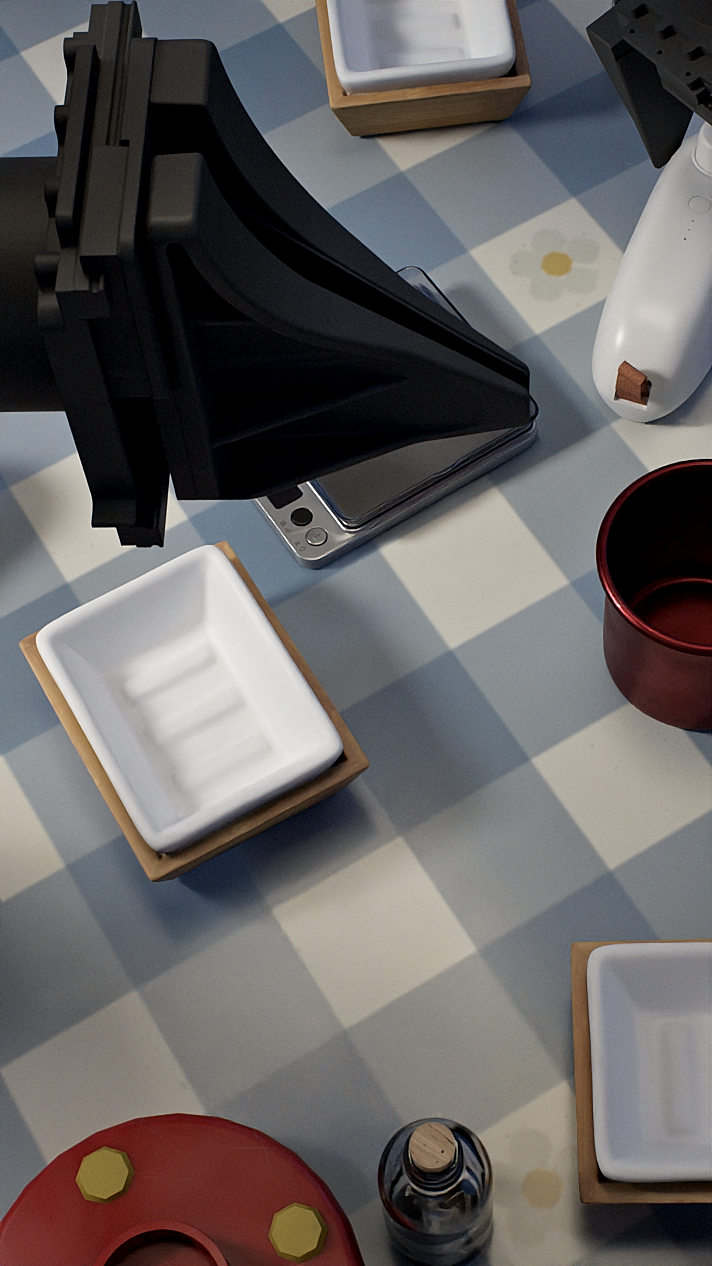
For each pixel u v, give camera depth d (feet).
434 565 2.940
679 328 2.941
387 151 3.330
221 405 1.571
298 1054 2.596
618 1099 2.405
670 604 2.873
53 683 2.740
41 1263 2.400
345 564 2.949
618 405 3.003
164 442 1.547
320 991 2.635
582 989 2.493
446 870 2.708
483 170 3.299
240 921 2.688
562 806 2.744
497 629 2.883
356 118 3.267
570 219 3.240
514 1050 2.583
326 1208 2.419
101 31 1.460
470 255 3.215
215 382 1.573
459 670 2.854
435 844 2.727
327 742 2.634
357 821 2.749
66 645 2.745
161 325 1.443
